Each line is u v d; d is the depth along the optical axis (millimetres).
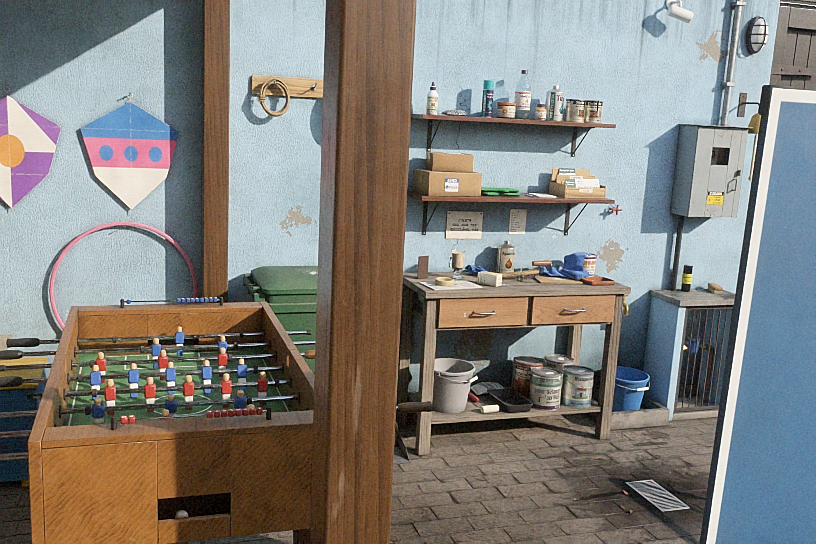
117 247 3919
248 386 2666
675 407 4812
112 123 3782
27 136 3683
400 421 4490
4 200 3707
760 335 1438
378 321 1331
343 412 1344
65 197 3803
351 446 1360
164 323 3207
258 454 2088
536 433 4514
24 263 3806
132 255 3947
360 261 1301
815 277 1447
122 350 2960
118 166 3827
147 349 2986
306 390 2460
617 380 4677
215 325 3271
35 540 1957
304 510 2158
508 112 4219
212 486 2067
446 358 4394
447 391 4187
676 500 3781
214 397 2768
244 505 2104
